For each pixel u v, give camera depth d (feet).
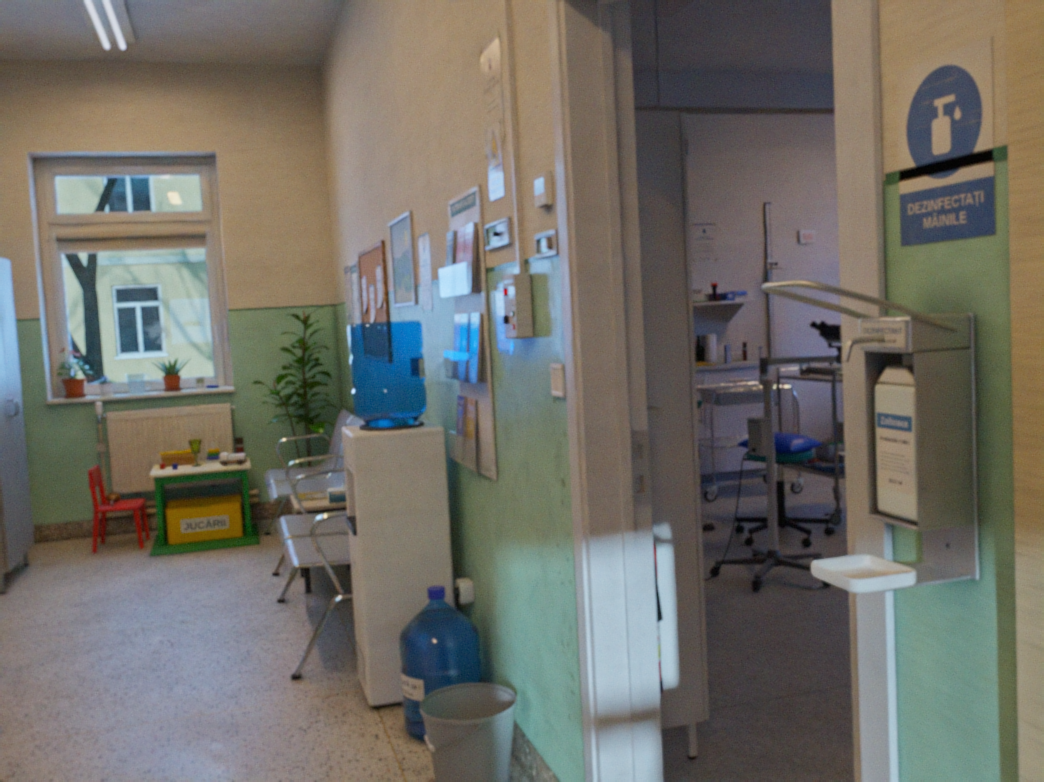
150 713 11.808
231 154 22.787
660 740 7.747
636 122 9.268
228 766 10.263
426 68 11.943
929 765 3.896
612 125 7.320
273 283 23.201
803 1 20.258
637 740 7.645
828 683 11.627
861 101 3.947
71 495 22.226
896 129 3.817
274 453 23.415
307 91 23.183
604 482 7.500
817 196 27.086
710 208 26.215
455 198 10.796
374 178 16.468
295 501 17.136
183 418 22.385
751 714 10.868
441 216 11.722
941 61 3.552
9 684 13.063
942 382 3.458
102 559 20.095
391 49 14.111
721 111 14.405
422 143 12.486
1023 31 3.141
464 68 10.175
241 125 22.814
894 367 3.581
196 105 22.520
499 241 9.246
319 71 23.234
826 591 15.278
